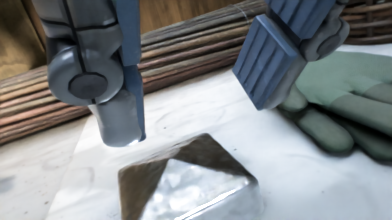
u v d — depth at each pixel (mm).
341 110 160
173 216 118
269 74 83
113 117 64
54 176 247
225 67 432
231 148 197
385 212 113
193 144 166
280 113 227
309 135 184
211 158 148
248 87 96
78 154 265
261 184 151
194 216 117
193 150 157
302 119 185
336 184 136
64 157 283
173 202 124
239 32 374
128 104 61
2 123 336
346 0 63
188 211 119
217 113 265
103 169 221
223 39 383
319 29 69
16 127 347
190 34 368
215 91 331
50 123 369
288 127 202
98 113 62
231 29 373
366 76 186
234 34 374
